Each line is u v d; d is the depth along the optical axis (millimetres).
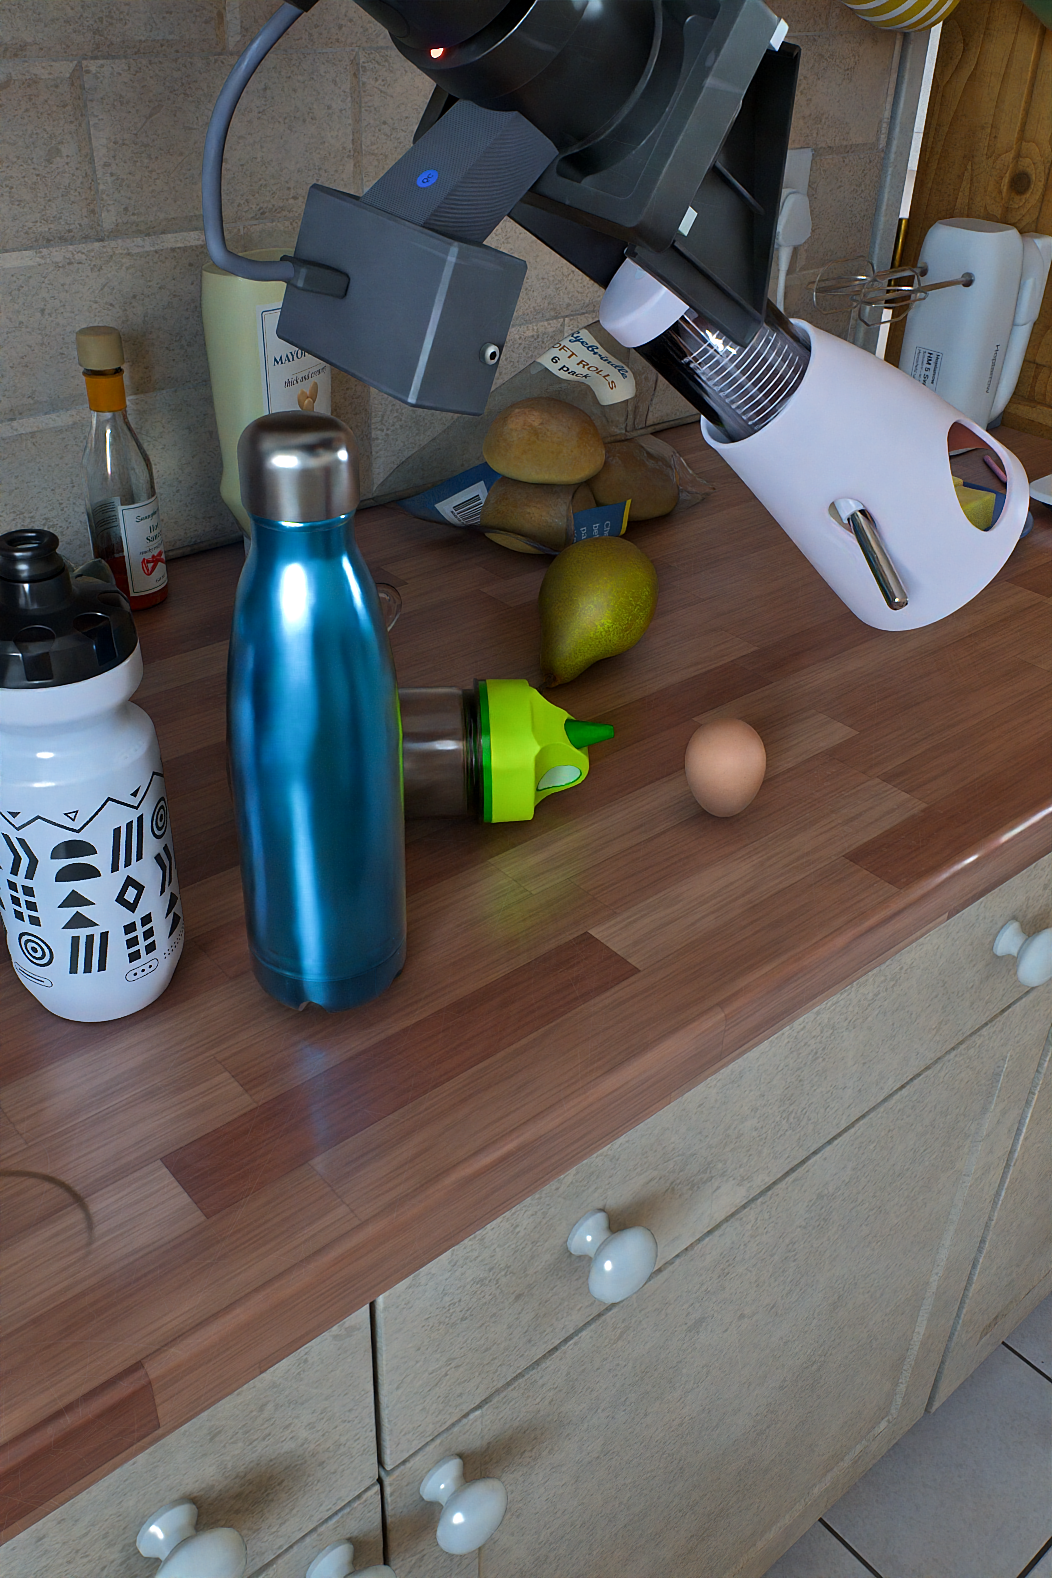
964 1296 1172
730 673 873
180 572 975
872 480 515
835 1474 1158
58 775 510
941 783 769
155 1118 540
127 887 546
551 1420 734
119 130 840
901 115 1301
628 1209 670
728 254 453
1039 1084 1028
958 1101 948
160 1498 516
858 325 1413
